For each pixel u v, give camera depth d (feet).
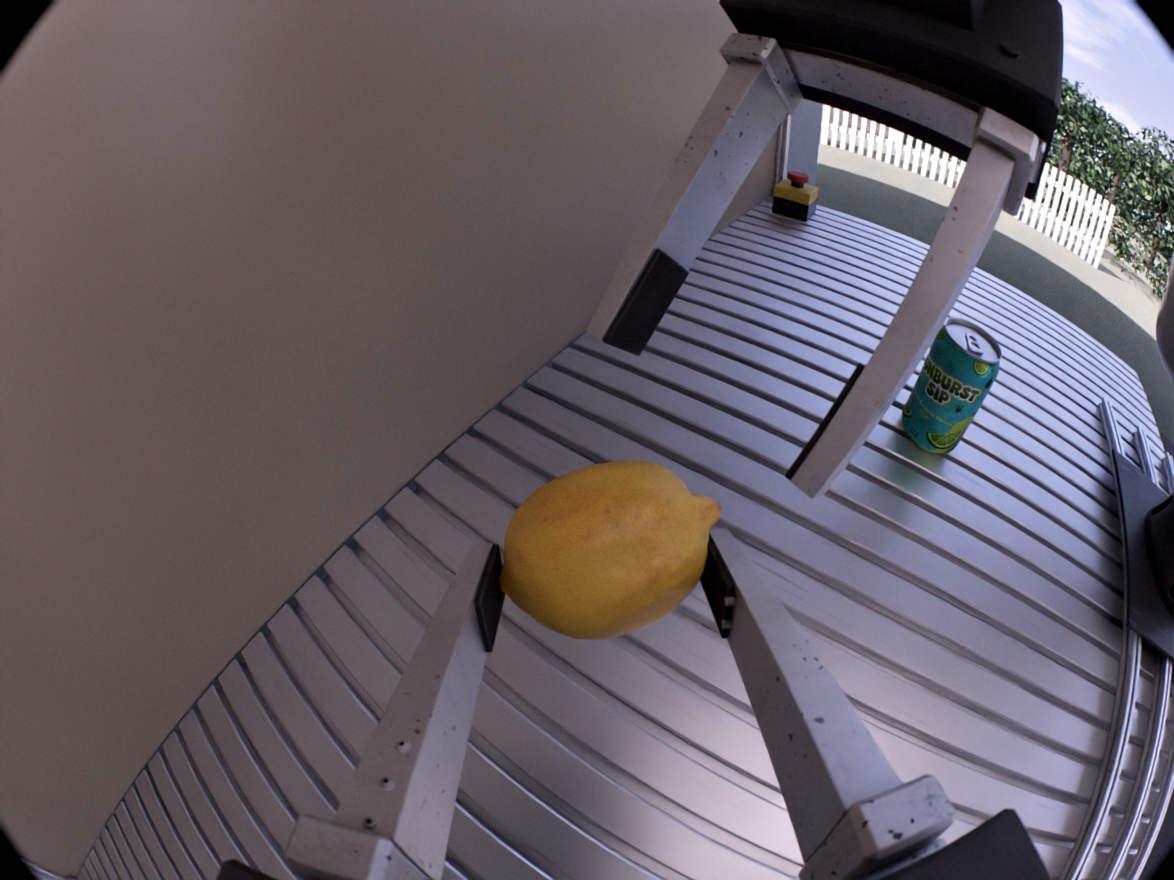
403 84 0.681
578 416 1.355
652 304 0.446
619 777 0.756
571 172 1.202
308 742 0.759
